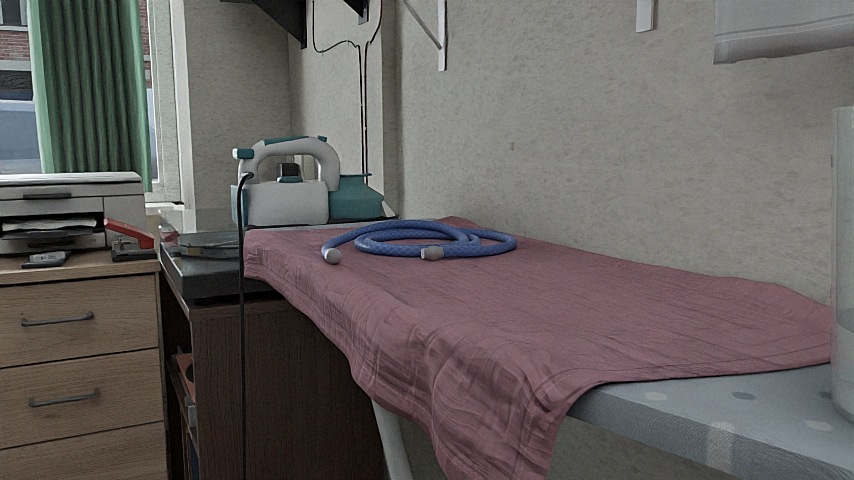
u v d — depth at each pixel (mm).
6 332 1425
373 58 1314
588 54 798
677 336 445
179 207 2124
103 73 2004
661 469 739
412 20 1215
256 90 1829
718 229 648
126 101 2049
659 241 718
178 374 1654
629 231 757
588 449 850
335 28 1498
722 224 644
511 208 969
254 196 1041
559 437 903
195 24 1740
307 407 1279
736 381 368
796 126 570
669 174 699
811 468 284
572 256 745
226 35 1777
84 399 1509
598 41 781
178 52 1881
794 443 294
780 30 511
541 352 391
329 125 1583
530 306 527
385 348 488
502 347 404
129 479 1574
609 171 780
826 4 481
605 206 790
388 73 1288
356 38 1388
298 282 702
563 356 390
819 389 356
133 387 1552
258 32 1811
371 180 1368
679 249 694
